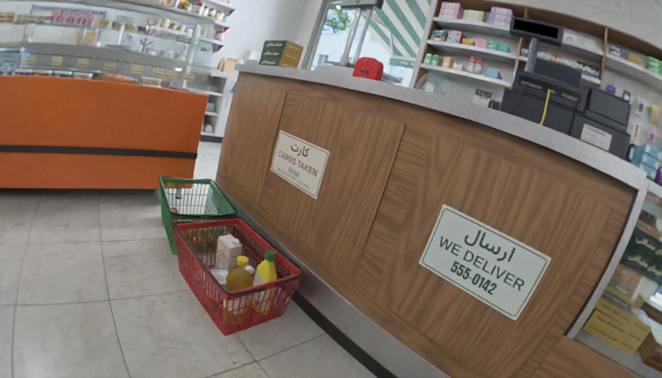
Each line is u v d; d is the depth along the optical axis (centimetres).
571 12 158.4
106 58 136.5
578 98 55.7
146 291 88.8
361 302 86.4
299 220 106.1
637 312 38.9
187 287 100.6
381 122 81.4
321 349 92.4
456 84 247.6
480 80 219.7
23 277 58.4
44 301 57.2
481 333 58.9
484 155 60.9
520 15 191.5
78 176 113.5
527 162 54.1
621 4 117.9
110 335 63.1
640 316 36.8
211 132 348.8
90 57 127.8
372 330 82.6
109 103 114.1
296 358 85.2
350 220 89.2
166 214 122.7
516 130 53.5
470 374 59.7
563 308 45.8
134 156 134.8
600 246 41.2
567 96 58.1
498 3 191.1
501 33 203.9
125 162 132.0
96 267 86.4
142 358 61.9
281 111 114.8
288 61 122.2
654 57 104.4
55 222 95.4
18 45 85.0
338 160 92.9
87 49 126.5
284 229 113.5
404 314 74.9
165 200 115.4
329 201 95.5
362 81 83.2
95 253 93.1
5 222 72.5
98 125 113.8
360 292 86.8
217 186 150.5
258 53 388.5
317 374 80.6
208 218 119.8
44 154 94.8
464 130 64.9
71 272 76.4
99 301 73.0
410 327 73.9
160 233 128.2
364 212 85.5
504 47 194.5
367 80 81.9
